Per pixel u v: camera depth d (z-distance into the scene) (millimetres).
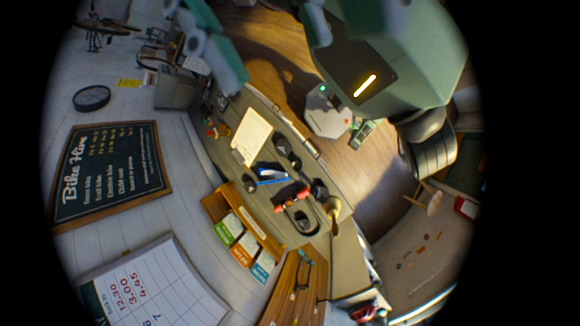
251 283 304
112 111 205
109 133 168
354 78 132
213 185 562
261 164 478
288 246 458
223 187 527
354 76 128
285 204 406
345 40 87
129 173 222
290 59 1141
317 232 369
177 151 523
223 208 491
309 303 275
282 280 361
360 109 190
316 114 886
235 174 560
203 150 664
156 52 1108
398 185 601
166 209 303
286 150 394
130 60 446
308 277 392
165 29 1679
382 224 706
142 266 95
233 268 323
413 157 61
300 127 1214
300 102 1175
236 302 207
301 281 391
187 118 737
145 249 138
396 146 617
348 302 216
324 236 902
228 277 280
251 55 1389
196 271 219
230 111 531
